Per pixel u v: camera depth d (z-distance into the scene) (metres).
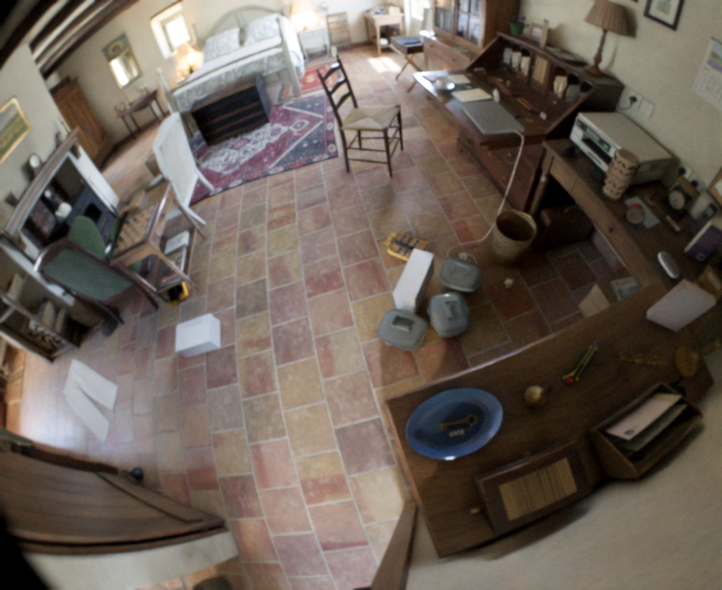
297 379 1.453
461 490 0.519
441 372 1.462
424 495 0.516
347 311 1.665
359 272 1.804
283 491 1.123
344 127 1.949
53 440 0.929
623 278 1.389
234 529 0.967
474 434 0.582
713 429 0.364
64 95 1.857
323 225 2.029
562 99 1.424
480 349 1.519
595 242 1.844
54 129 1.138
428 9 2.700
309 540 0.986
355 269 1.817
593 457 0.525
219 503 1.041
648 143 1.046
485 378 0.654
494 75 1.753
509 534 0.478
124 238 1.248
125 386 1.353
